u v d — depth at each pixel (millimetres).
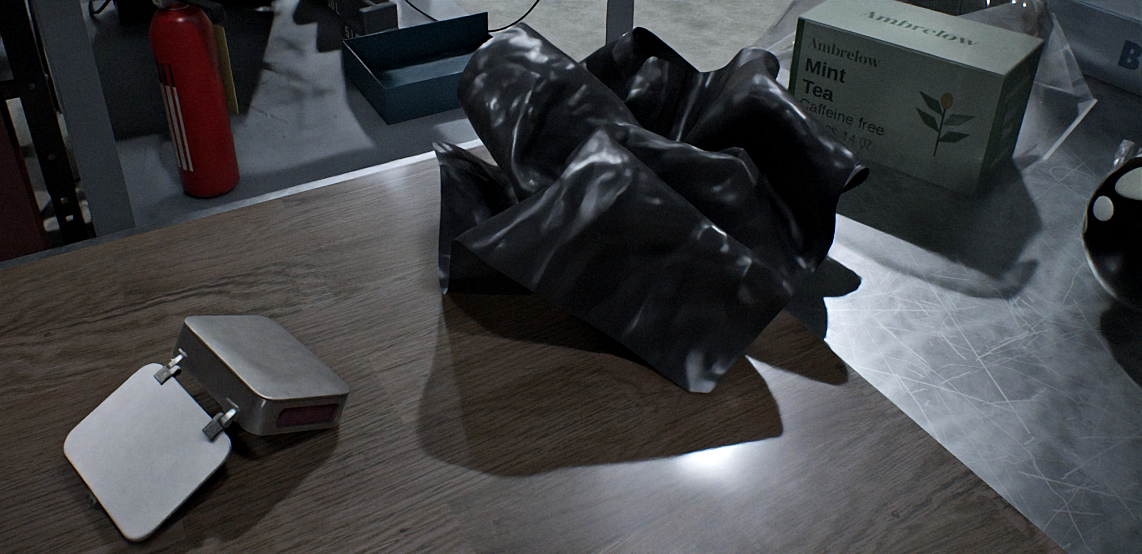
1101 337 459
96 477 376
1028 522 367
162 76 1190
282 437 403
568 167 423
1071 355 448
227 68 1238
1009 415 416
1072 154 606
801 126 468
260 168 1341
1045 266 507
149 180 1314
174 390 395
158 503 360
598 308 432
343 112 1483
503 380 432
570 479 384
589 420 411
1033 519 370
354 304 477
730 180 456
